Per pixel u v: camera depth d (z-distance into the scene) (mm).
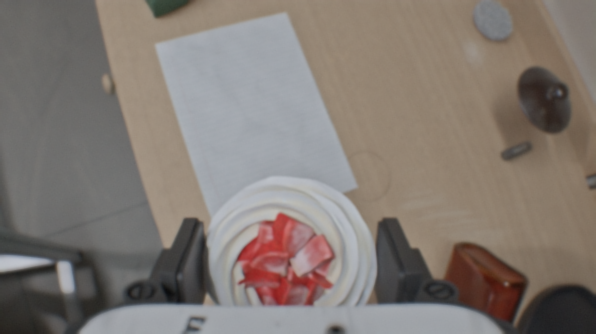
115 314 93
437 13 607
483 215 542
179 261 135
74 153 1290
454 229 528
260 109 508
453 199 537
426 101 564
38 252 857
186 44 507
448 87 578
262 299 153
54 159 1270
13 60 1307
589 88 569
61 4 1395
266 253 150
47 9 1378
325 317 94
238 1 538
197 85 497
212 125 490
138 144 466
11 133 1253
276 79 522
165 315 93
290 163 500
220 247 159
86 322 113
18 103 1280
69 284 1073
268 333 89
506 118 589
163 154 470
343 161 515
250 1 542
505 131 583
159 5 481
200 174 473
